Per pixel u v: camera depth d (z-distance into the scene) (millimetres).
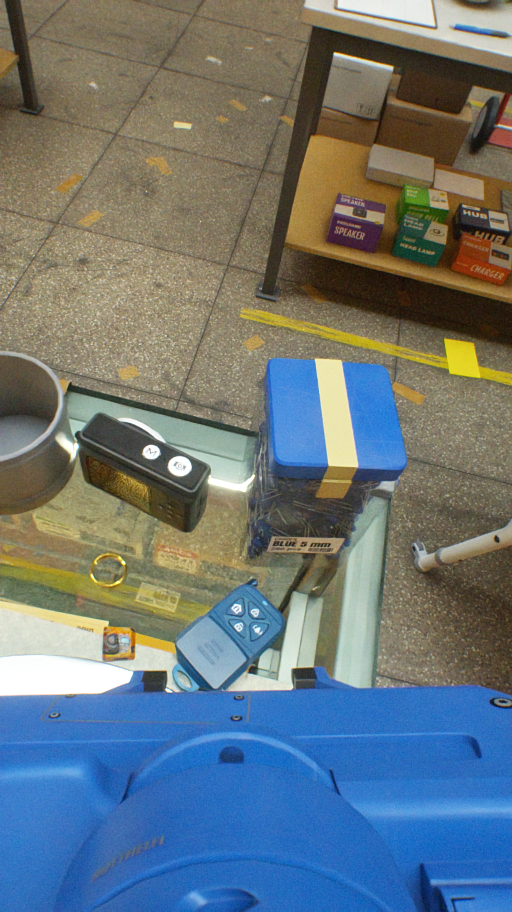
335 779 147
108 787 141
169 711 189
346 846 101
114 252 1915
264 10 3090
